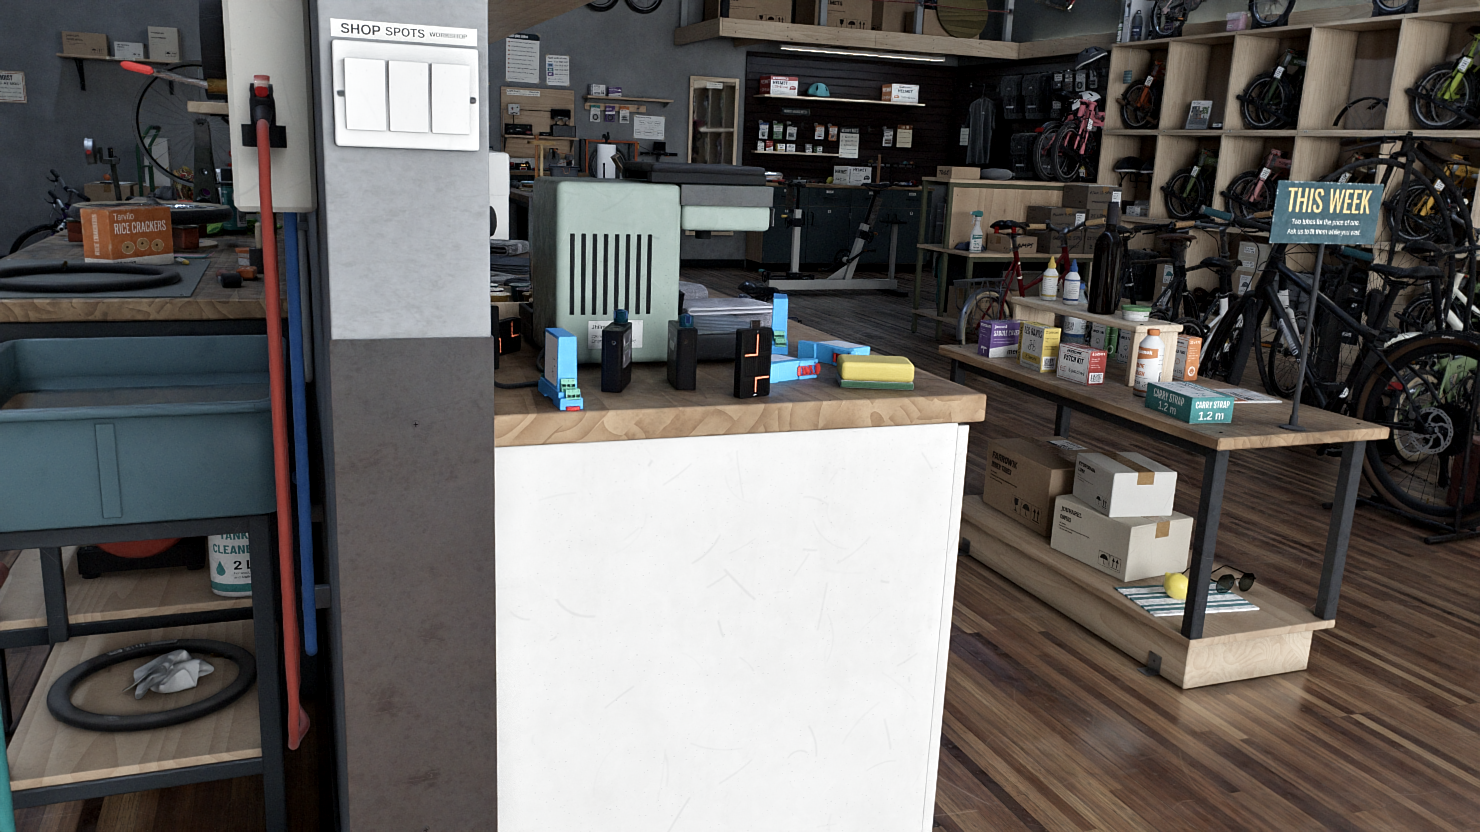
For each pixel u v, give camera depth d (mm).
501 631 1241
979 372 3335
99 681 1956
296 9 1203
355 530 1052
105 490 1573
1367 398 4137
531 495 1217
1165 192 8738
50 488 1551
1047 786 2210
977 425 5160
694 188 1423
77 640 2106
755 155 11255
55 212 9260
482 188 1023
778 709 1394
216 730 1814
